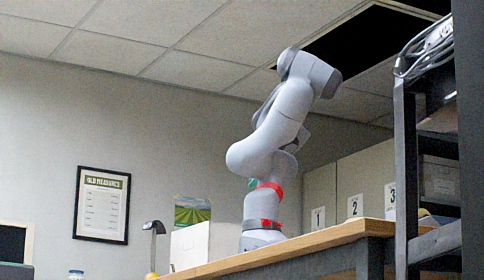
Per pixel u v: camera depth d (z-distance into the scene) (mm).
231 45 5419
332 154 6575
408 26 5023
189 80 6017
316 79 2867
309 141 6508
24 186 5477
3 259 4764
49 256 5449
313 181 6274
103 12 5012
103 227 5643
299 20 5036
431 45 1728
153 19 5089
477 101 687
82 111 5765
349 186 5864
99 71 5882
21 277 4405
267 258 2452
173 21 5109
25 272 4417
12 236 4817
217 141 6165
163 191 5898
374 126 6805
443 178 5375
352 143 6680
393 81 5891
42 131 5611
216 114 6209
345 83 5936
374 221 2080
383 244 2120
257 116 3249
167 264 5793
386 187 5490
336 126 6648
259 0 4808
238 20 5067
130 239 5717
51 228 5496
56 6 4945
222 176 6121
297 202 6345
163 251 5801
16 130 5533
